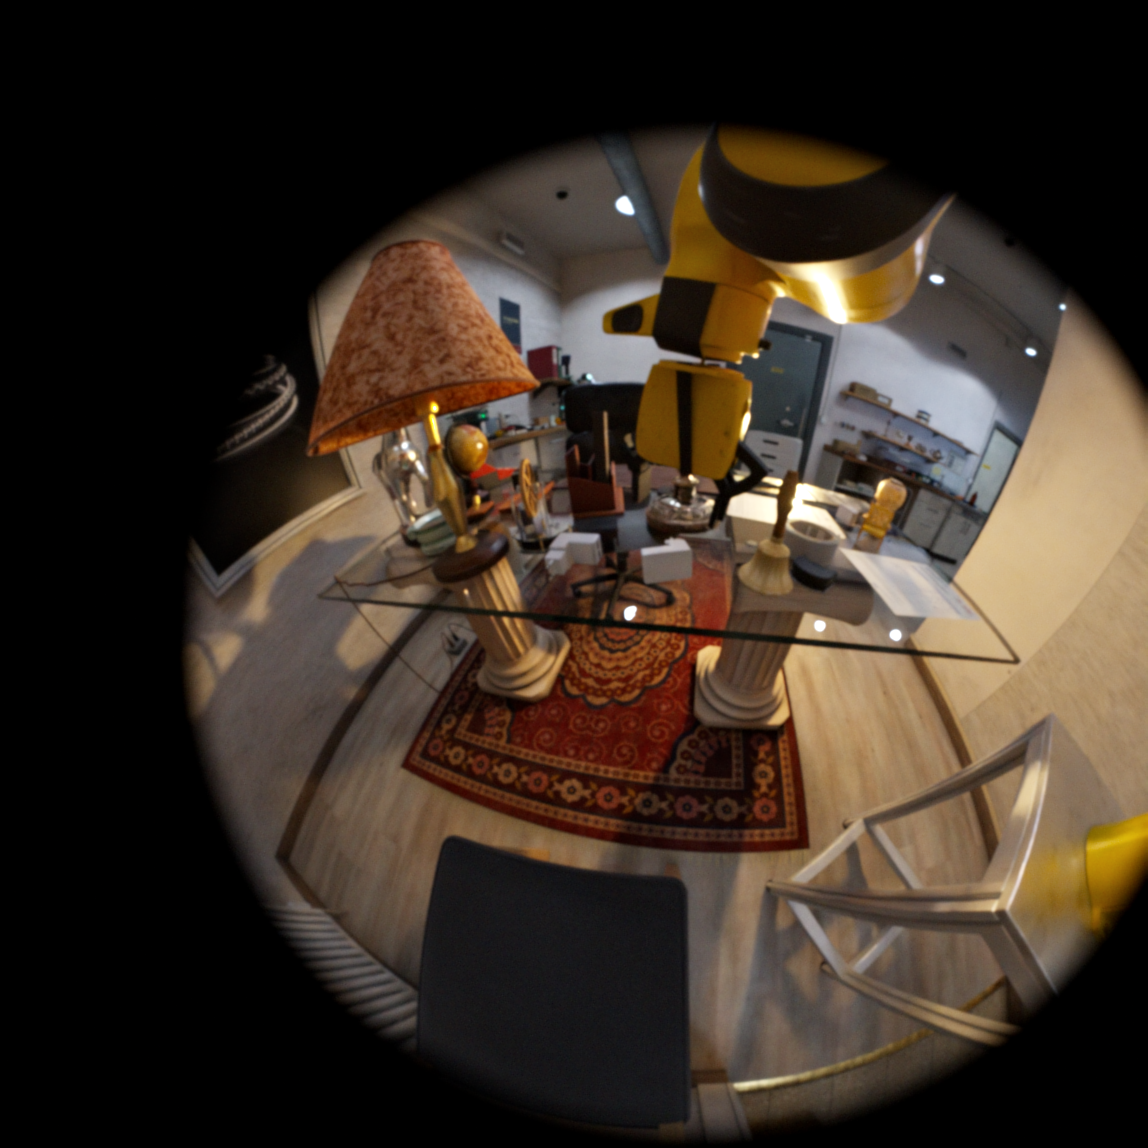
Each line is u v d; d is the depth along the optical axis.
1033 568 0.584
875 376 1.819
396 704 0.848
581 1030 0.114
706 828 0.736
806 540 0.402
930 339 1.295
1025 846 0.104
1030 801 0.144
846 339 1.600
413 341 0.087
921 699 1.142
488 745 0.830
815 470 2.755
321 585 0.539
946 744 0.946
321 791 0.425
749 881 0.619
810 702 1.115
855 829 0.620
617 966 0.202
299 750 0.382
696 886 0.605
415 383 0.110
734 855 0.680
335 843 0.330
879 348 1.575
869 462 2.137
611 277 1.265
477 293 0.640
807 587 0.373
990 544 0.800
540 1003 0.133
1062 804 0.113
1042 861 0.082
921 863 0.592
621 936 0.237
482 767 0.765
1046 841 0.094
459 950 0.151
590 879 0.297
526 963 0.176
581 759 0.861
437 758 0.738
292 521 0.328
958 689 0.981
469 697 0.958
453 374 0.133
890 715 1.073
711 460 0.219
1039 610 0.565
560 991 0.156
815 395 2.127
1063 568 0.445
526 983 0.152
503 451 1.166
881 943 0.356
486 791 0.708
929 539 2.574
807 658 1.302
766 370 2.006
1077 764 0.140
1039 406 0.350
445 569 0.319
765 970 0.409
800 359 1.864
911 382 1.741
